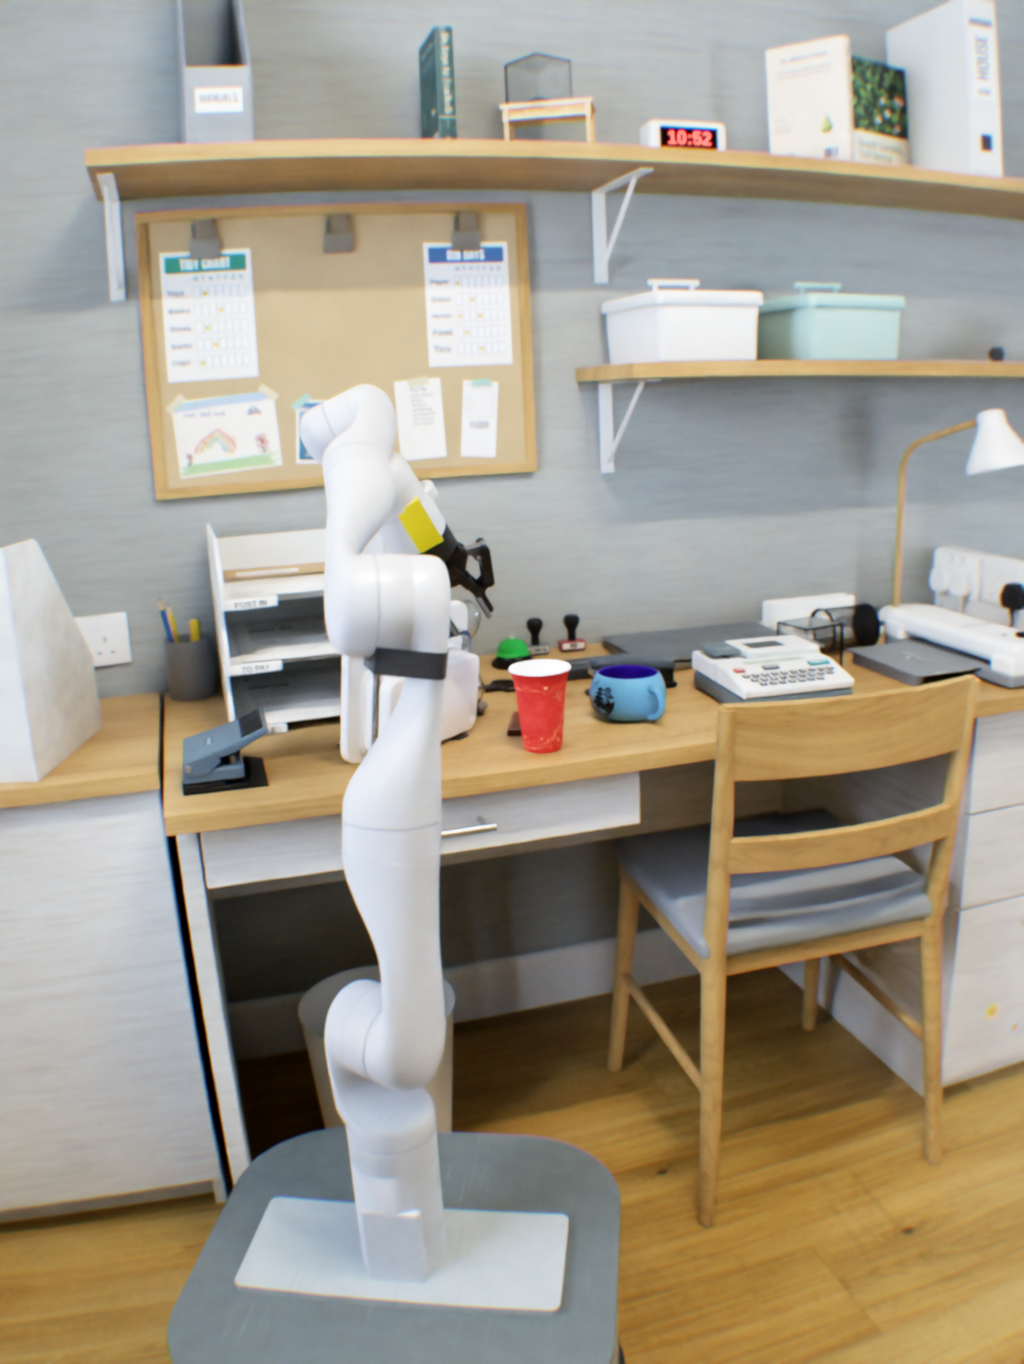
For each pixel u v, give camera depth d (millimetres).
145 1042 1540
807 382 2091
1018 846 1705
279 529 1875
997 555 2091
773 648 1659
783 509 2138
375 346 1838
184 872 1326
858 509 2186
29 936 1457
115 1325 1393
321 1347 1020
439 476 1914
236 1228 1197
